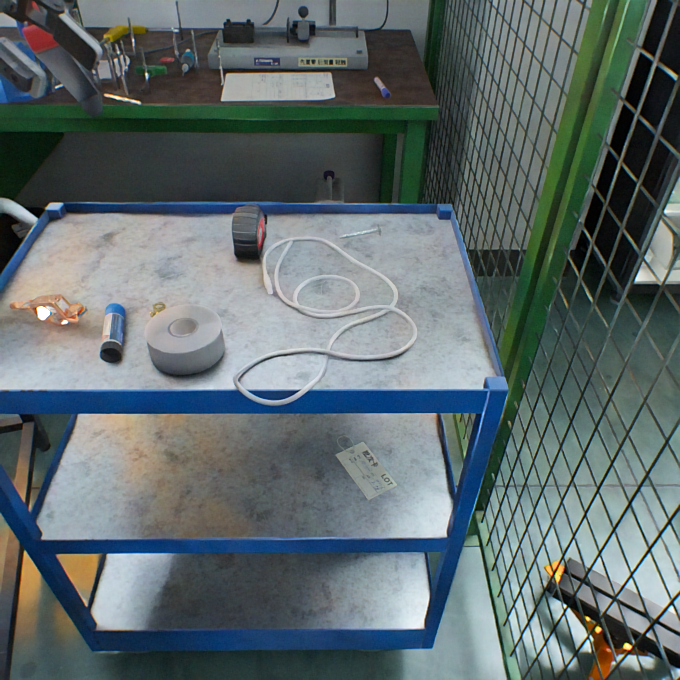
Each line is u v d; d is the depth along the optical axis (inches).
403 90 63.96
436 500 40.03
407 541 37.34
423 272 36.45
